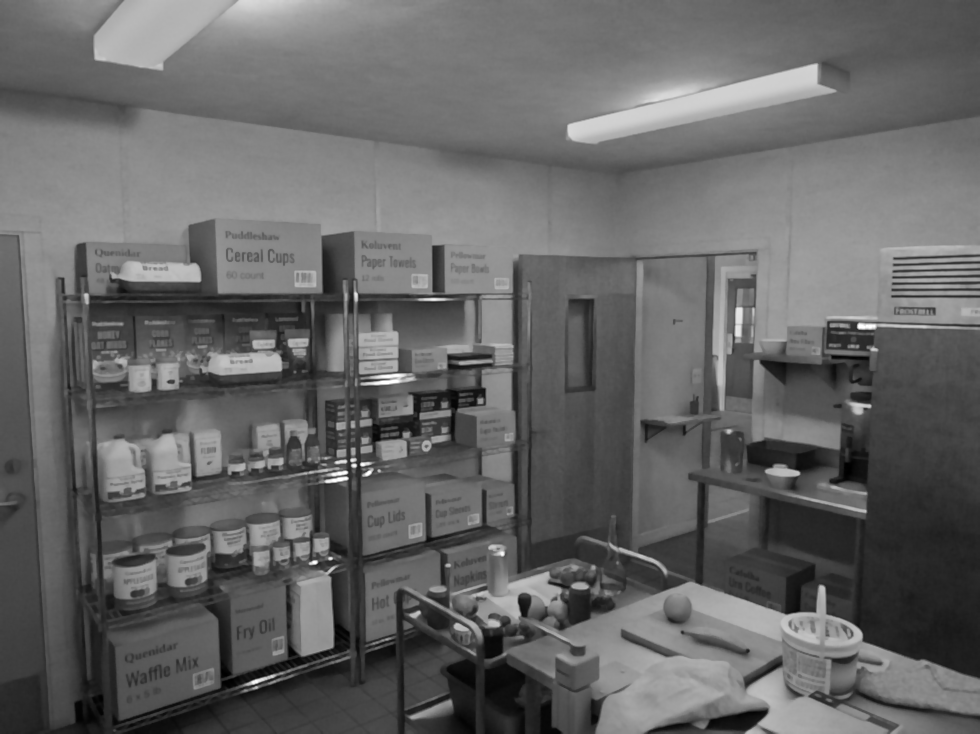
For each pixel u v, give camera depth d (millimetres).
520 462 4601
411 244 3631
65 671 3224
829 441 4047
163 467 3052
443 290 3799
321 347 3848
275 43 2406
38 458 3101
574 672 1682
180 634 3082
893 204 3718
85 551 3242
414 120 3480
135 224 3265
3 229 2965
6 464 3033
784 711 1583
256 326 3508
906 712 1660
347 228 3886
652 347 5443
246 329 3480
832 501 3346
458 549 3977
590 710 1717
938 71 2719
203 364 3372
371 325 3898
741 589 3933
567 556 4859
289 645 3858
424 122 3521
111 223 3207
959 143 3477
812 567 3913
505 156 4398
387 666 3764
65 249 3108
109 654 3003
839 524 4033
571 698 1690
